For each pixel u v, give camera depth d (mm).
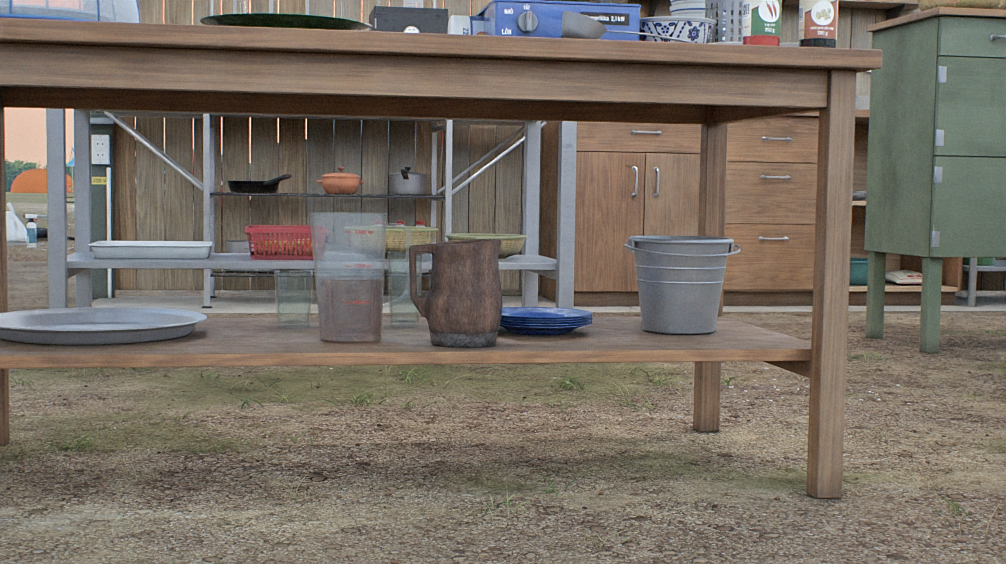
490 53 2009
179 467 2372
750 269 5761
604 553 1853
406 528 1973
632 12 2295
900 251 4394
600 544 1900
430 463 2438
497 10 2253
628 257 5656
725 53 2077
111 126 5706
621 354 2165
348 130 5980
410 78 2029
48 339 2115
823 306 2174
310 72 2001
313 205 5980
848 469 2440
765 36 2143
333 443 2614
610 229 5631
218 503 2110
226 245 5574
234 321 2527
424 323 2542
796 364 2288
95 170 5708
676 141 5653
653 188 5651
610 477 2342
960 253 4206
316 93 2007
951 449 2646
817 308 2196
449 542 1898
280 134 5927
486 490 2228
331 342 2213
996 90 4183
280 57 1991
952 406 3183
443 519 2029
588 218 5609
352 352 2086
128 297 5795
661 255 2387
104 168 5714
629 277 5664
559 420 2910
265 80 1990
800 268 5803
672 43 2060
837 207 2163
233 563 1777
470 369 3704
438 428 2793
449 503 2132
